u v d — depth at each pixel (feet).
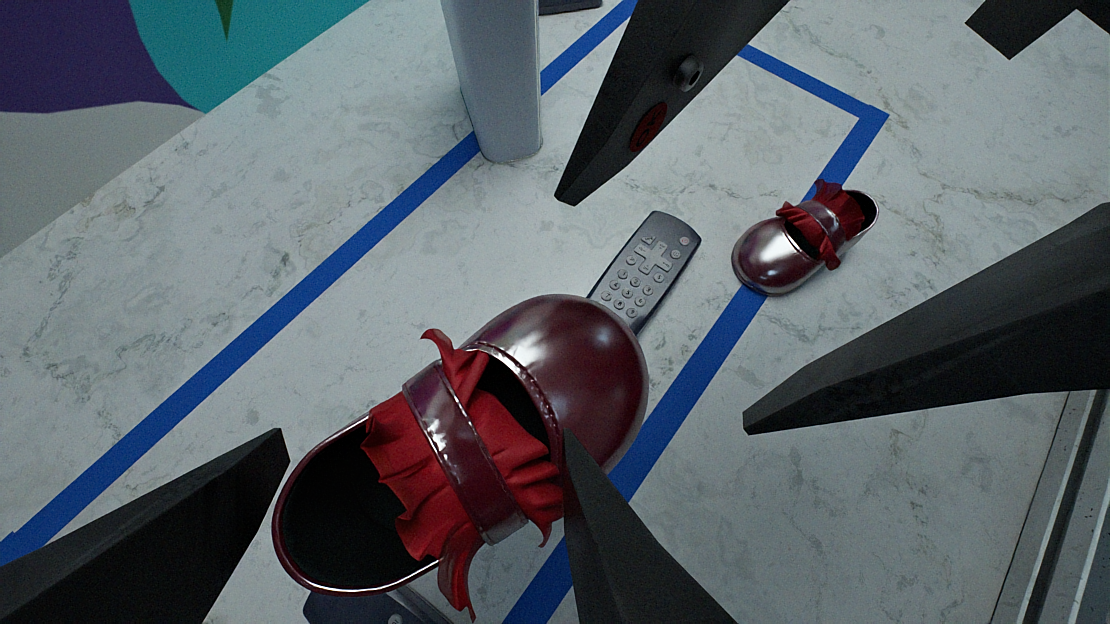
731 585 0.846
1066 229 0.262
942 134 1.273
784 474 0.922
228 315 1.042
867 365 0.223
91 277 1.075
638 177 1.204
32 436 0.934
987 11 0.224
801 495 0.907
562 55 1.375
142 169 1.197
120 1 0.989
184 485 0.244
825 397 0.226
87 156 1.110
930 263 1.114
